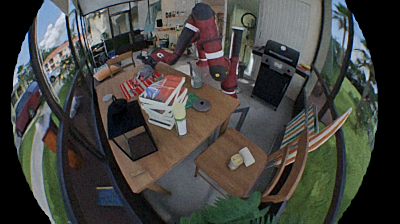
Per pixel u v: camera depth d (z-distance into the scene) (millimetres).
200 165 698
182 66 2918
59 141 230
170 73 1049
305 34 1055
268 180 918
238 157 625
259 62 2118
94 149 565
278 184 723
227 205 187
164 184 958
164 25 3536
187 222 210
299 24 1038
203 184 969
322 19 566
